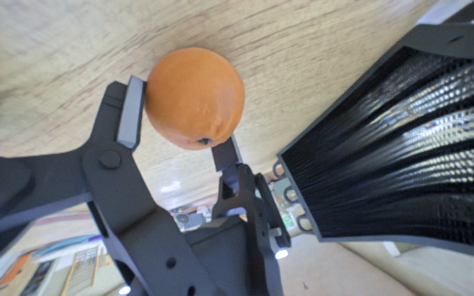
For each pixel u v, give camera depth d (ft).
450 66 0.279
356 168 0.502
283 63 0.310
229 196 0.290
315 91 0.449
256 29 0.225
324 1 0.204
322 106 0.561
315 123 0.652
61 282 14.306
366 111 0.448
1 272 5.299
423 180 0.328
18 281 6.456
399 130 0.374
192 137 0.184
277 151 0.902
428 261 5.211
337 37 0.279
